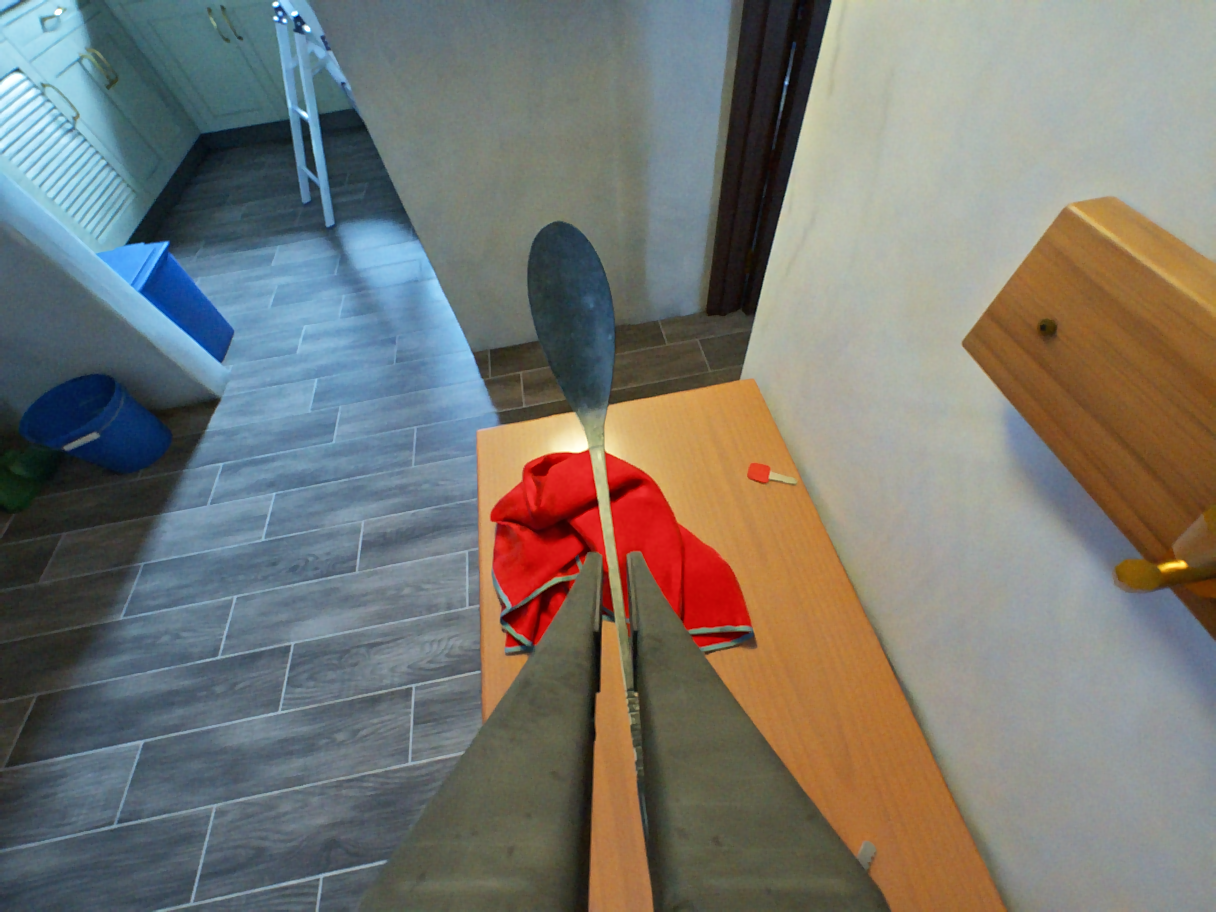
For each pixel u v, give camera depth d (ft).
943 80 0.799
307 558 4.685
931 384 0.962
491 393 5.681
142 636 4.394
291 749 3.774
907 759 1.156
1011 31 0.670
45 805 3.716
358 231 7.938
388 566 4.567
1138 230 0.549
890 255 1.001
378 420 5.599
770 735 1.206
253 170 9.522
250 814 3.561
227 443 5.604
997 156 0.731
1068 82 0.617
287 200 8.728
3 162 6.095
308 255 7.666
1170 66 0.522
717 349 5.757
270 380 6.134
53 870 3.485
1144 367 0.542
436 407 5.633
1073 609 0.749
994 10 0.688
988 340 0.736
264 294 7.181
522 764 0.224
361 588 4.465
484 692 1.320
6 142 6.189
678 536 1.464
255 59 8.957
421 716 3.822
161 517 5.105
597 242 5.106
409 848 0.187
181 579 4.680
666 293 5.790
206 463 5.464
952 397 0.915
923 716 1.221
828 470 1.461
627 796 1.162
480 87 3.801
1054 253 0.615
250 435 5.642
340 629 4.268
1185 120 0.519
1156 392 0.535
